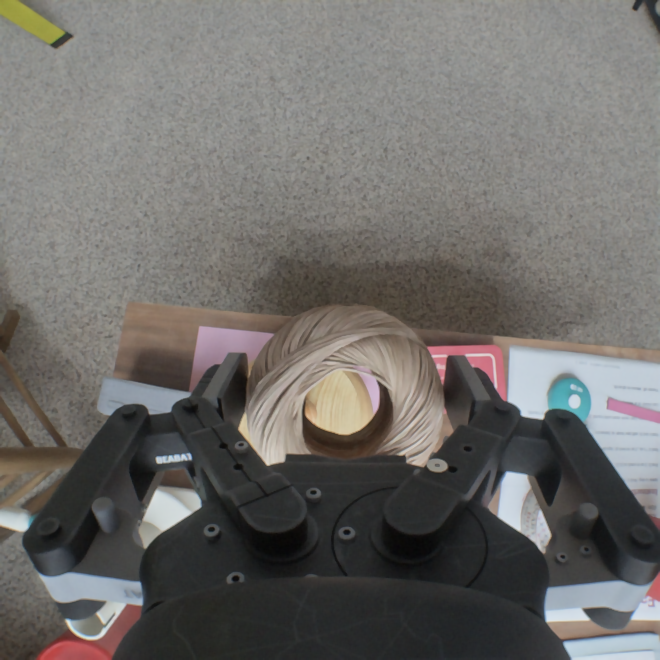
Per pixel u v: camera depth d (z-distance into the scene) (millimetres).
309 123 1102
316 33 1227
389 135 1102
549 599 70
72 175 1045
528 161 1102
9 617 722
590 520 77
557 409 118
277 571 69
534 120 1155
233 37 1215
